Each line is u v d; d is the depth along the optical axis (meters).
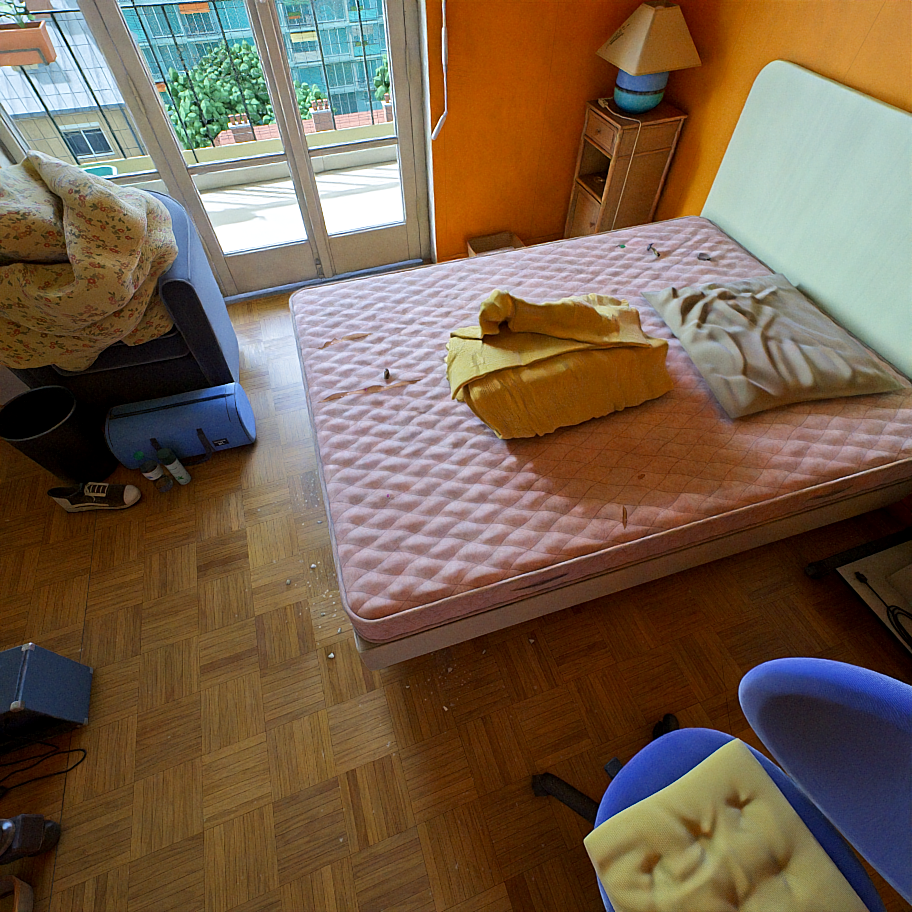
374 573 1.221
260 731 1.477
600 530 1.281
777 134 1.848
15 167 1.769
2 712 1.254
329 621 1.670
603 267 2.012
